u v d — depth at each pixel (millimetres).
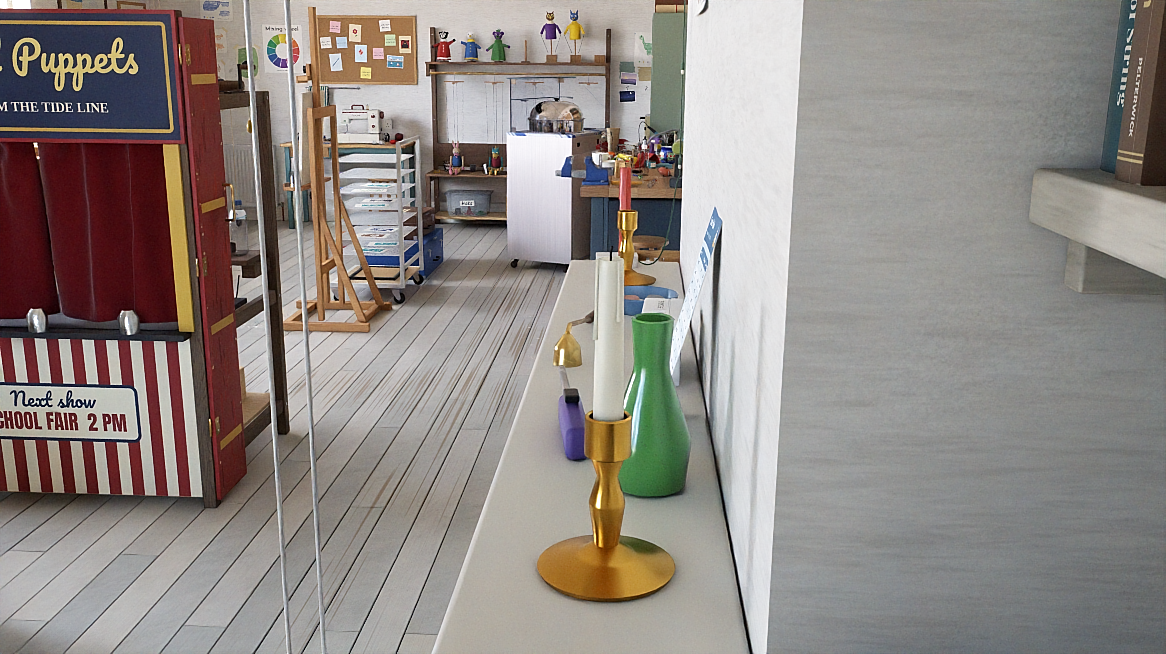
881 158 499
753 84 691
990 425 528
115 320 3562
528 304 6614
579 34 9183
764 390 597
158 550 3280
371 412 4572
